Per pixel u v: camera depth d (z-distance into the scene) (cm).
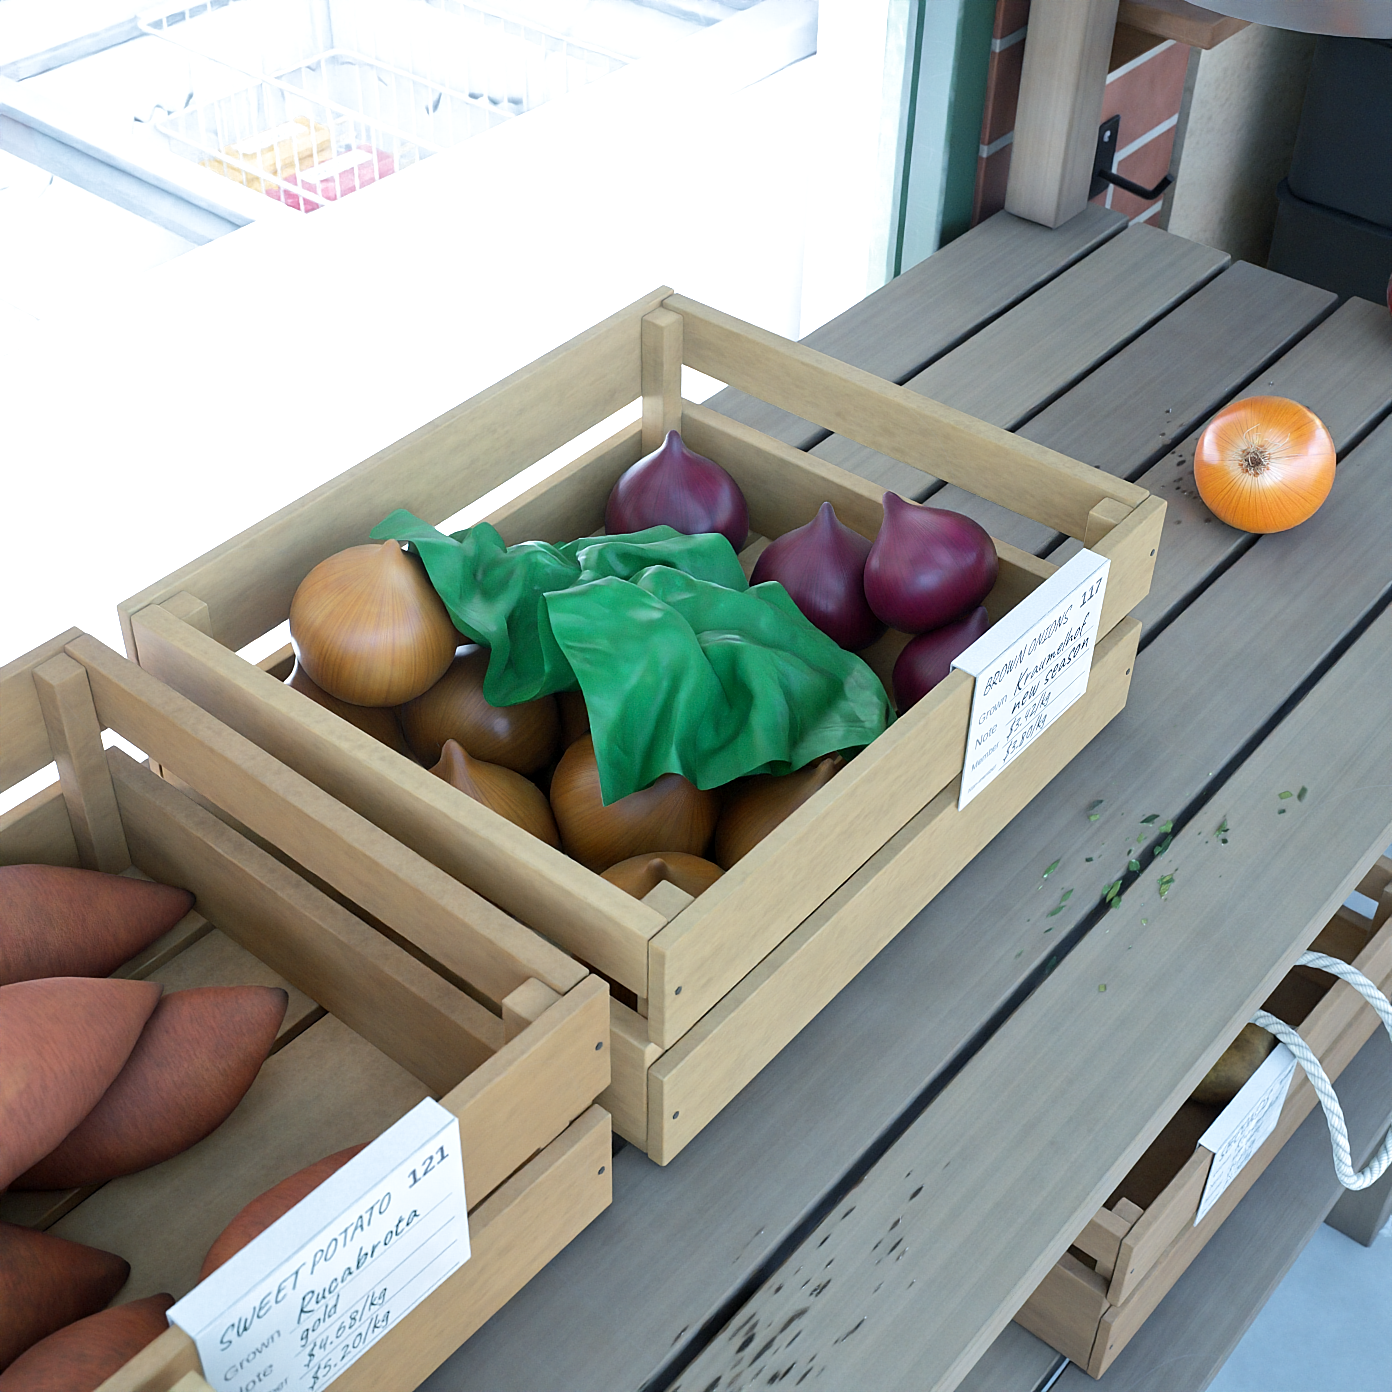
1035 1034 83.8
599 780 83.7
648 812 83.4
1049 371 124.2
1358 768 96.8
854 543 97.7
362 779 77.5
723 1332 72.9
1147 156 160.6
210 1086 73.9
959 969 86.5
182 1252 73.7
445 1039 76.3
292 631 85.6
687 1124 77.8
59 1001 70.4
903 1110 81.0
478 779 83.3
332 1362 64.6
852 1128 80.0
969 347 126.2
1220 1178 126.3
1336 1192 138.2
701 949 71.9
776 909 75.7
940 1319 73.5
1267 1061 127.6
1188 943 87.9
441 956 73.1
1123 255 135.8
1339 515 112.9
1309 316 129.9
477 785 83.1
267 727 80.4
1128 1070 82.5
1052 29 130.3
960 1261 75.4
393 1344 67.7
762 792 84.5
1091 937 88.1
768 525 107.5
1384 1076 145.8
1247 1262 133.6
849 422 99.9
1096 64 132.1
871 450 117.1
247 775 76.3
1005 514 112.4
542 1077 67.6
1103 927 88.5
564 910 72.7
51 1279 67.9
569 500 105.3
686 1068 75.4
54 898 80.0
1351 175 164.4
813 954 80.6
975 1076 82.1
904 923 87.5
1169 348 126.5
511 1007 68.0
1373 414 121.3
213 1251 69.3
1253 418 107.5
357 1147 72.6
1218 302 131.1
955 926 88.4
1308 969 150.7
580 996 68.0
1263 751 97.6
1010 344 126.6
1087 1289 122.1
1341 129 163.0
